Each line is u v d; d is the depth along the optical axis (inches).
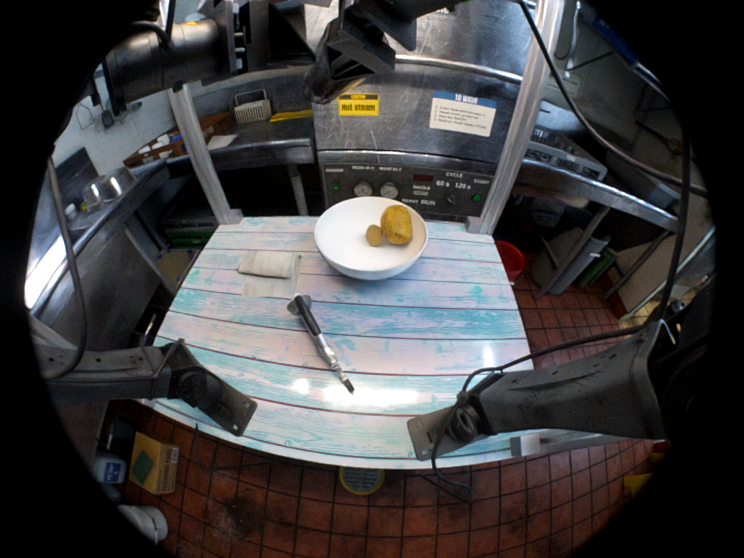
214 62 5.06
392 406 14.14
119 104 3.58
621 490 19.35
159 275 29.20
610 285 52.55
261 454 32.04
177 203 47.97
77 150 19.37
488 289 20.31
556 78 5.24
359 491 29.04
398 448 12.33
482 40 15.82
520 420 6.41
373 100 22.98
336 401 14.30
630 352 3.22
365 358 16.34
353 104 23.47
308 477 30.27
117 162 30.55
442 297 19.76
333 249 21.87
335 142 27.43
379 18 4.57
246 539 20.72
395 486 29.70
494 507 25.33
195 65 4.62
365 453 12.13
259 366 15.56
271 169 60.42
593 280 54.58
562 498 23.23
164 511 19.78
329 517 25.73
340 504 27.50
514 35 14.38
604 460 25.65
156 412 33.08
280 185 64.65
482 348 16.68
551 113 39.03
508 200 62.50
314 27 16.16
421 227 21.20
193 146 17.73
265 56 5.56
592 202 56.47
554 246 48.71
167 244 48.98
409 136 26.23
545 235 70.35
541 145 26.56
